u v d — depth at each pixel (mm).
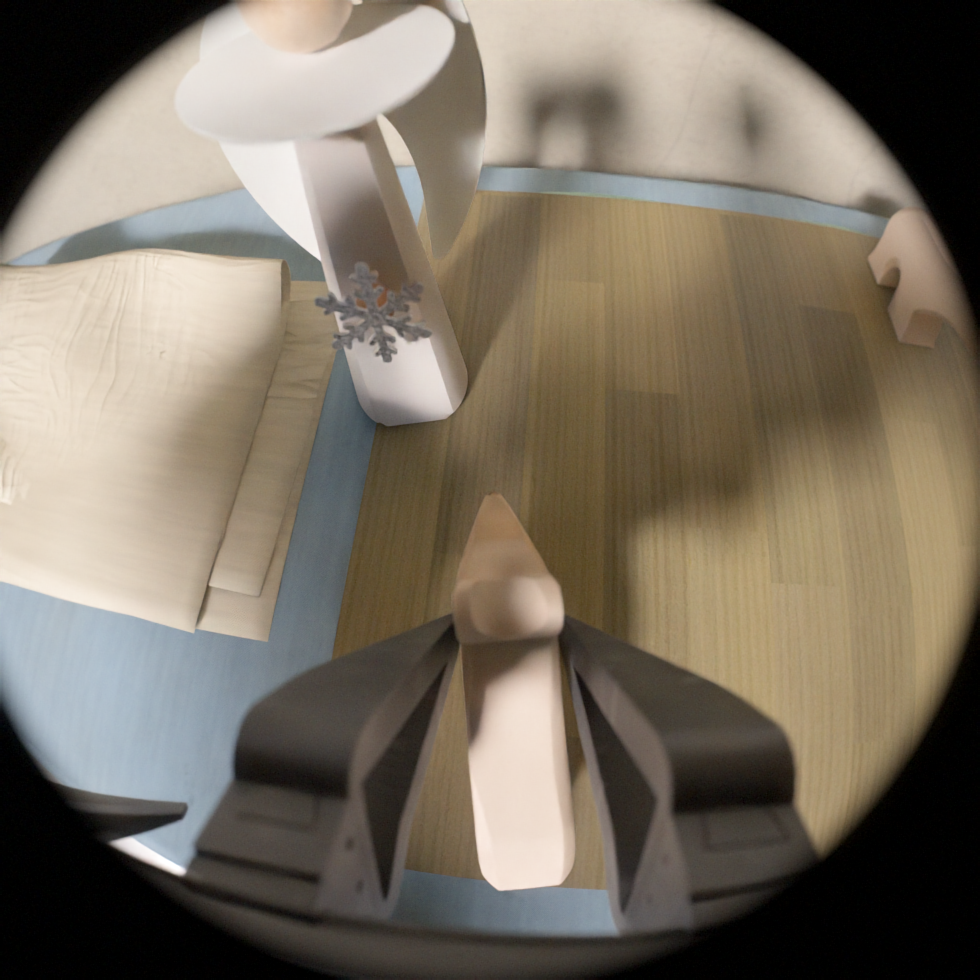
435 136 129
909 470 181
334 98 72
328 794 62
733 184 310
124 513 188
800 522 176
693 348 207
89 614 177
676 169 307
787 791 56
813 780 143
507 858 102
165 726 161
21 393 197
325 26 70
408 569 177
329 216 109
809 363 202
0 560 183
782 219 235
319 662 168
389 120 121
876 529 173
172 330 214
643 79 252
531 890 138
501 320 216
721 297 216
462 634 103
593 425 195
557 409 198
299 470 195
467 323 216
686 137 283
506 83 267
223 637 172
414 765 96
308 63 76
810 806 140
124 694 165
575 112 280
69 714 162
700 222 234
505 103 279
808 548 173
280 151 126
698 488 183
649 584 171
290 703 71
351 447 198
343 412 204
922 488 178
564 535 179
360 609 173
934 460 182
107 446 199
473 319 217
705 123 271
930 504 175
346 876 59
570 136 296
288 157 128
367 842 68
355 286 130
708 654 161
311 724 66
